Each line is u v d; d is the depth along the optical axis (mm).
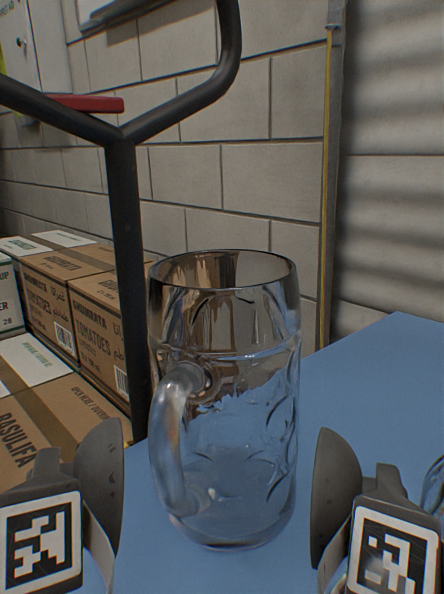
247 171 1230
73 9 1732
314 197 1079
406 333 655
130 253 503
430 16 756
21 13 1747
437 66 766
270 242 1238
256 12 1077
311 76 1005
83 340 1199
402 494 109
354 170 922
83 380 1216
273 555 314
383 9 804
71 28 1782
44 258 1434
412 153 829
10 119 2584
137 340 544
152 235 1697
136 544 326
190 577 300
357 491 124
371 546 101
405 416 463
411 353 595
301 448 421
